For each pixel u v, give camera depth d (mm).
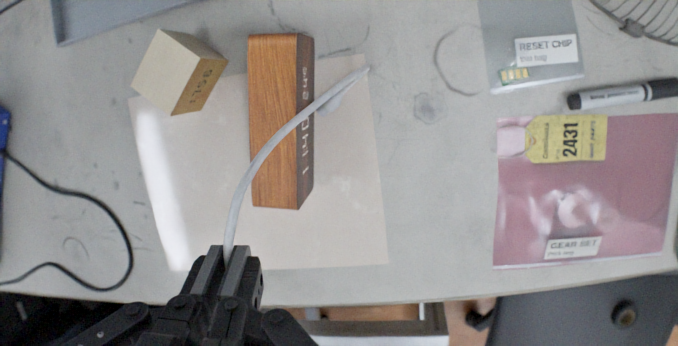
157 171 432
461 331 1260
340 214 407
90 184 458
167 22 385
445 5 337
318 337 680
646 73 315
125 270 485
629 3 301
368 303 434
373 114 376
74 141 446
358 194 398
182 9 378
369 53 361
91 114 431
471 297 410
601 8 300
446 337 637
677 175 333
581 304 696
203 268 163
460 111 361
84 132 439
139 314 135
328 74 371
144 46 396
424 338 645
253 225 428
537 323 728
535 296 716
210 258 169
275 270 441
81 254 495
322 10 357
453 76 353
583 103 321
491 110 355
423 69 356
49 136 452
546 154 354
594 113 336
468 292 409
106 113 426
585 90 333
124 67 407
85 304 1149
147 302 494
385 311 1285
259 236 431
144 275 481
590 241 353
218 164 416
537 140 352
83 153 448
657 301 667
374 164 387
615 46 315
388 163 386
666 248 355
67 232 489
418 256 407
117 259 483
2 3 414
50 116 443
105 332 126
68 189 468
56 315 892
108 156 442
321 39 365
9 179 488
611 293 679
